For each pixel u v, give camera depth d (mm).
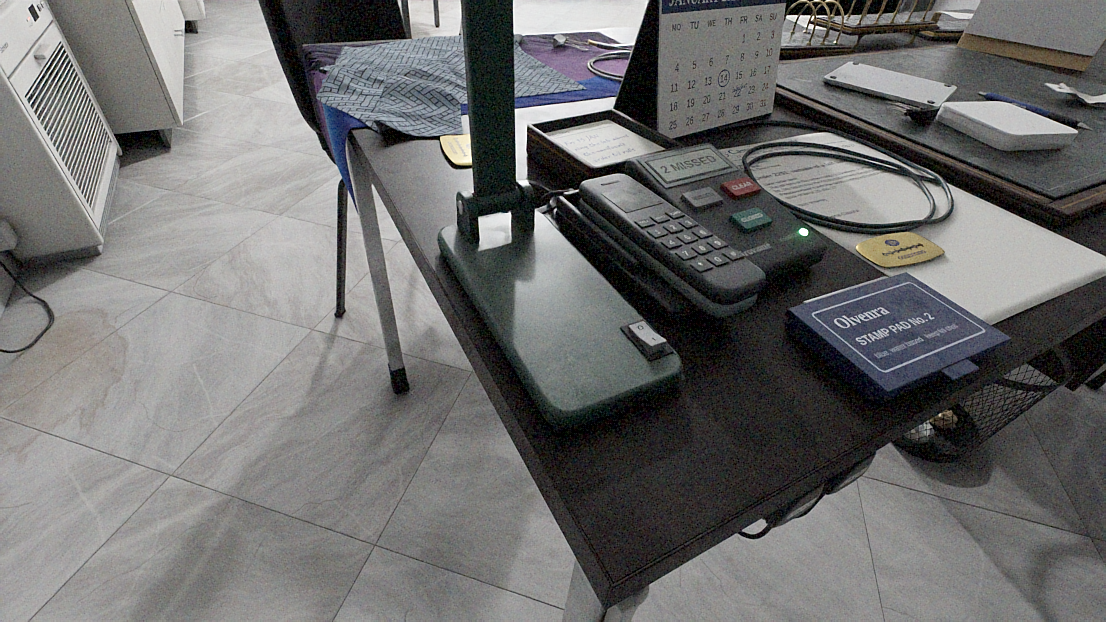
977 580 963
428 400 1203
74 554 895
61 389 1159
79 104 1814
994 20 984
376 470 1056
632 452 251
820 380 297
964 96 711
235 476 1026
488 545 954
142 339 1291
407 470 1061
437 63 680
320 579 890
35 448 1044
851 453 263
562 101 633
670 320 320
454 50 717
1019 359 335
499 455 1102
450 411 1182
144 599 849
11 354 1227
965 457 1177
